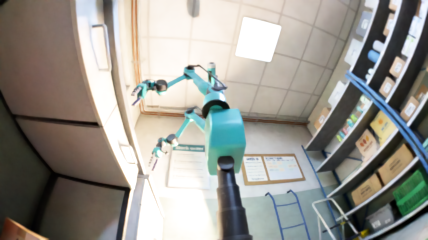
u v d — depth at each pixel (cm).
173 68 234.3
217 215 66.3
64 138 47.7
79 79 33.7
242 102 285.9
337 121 218.0
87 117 42.3
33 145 49.7
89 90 35.7
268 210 181.5
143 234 75.5
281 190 205.6
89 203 70.0
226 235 56.4
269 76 253.6
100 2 29.9
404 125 89.2
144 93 90.7
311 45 216.4
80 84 34.7
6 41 18.8
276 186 209.9
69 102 37.8
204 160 227.3
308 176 227.9
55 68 30.1
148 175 93.1
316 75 253.8
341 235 149.9
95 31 32.1
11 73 25.9
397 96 106.9
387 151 124.4
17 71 26.4
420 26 51.3
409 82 93.7
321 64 238.9
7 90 28.9
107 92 45.4
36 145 49.8
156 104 275.5
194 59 227.7
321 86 270.1
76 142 49.5
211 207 177.8
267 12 185.2
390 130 114.8
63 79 32.7
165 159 219.1
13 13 15.1
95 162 58.4
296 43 215.3
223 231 58.4
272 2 175.4
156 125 265.4
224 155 85.4
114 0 32.5
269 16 189.0
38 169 57.3
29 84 30.6
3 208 25.0
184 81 250.7
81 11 23.9
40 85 32.0
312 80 260.8
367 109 140.6
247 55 226.7
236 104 288.1
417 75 86.3
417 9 53.2
